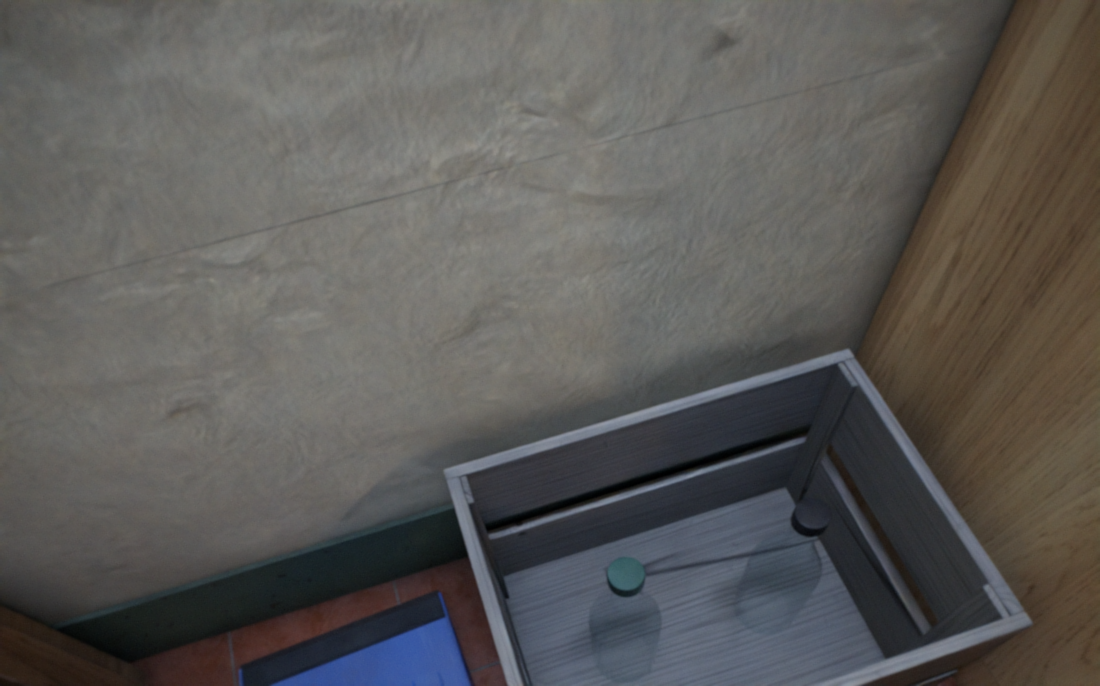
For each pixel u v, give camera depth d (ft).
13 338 1.413
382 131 1.295
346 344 1.698
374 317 1.655
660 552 2.728
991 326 1.811
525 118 1.359
